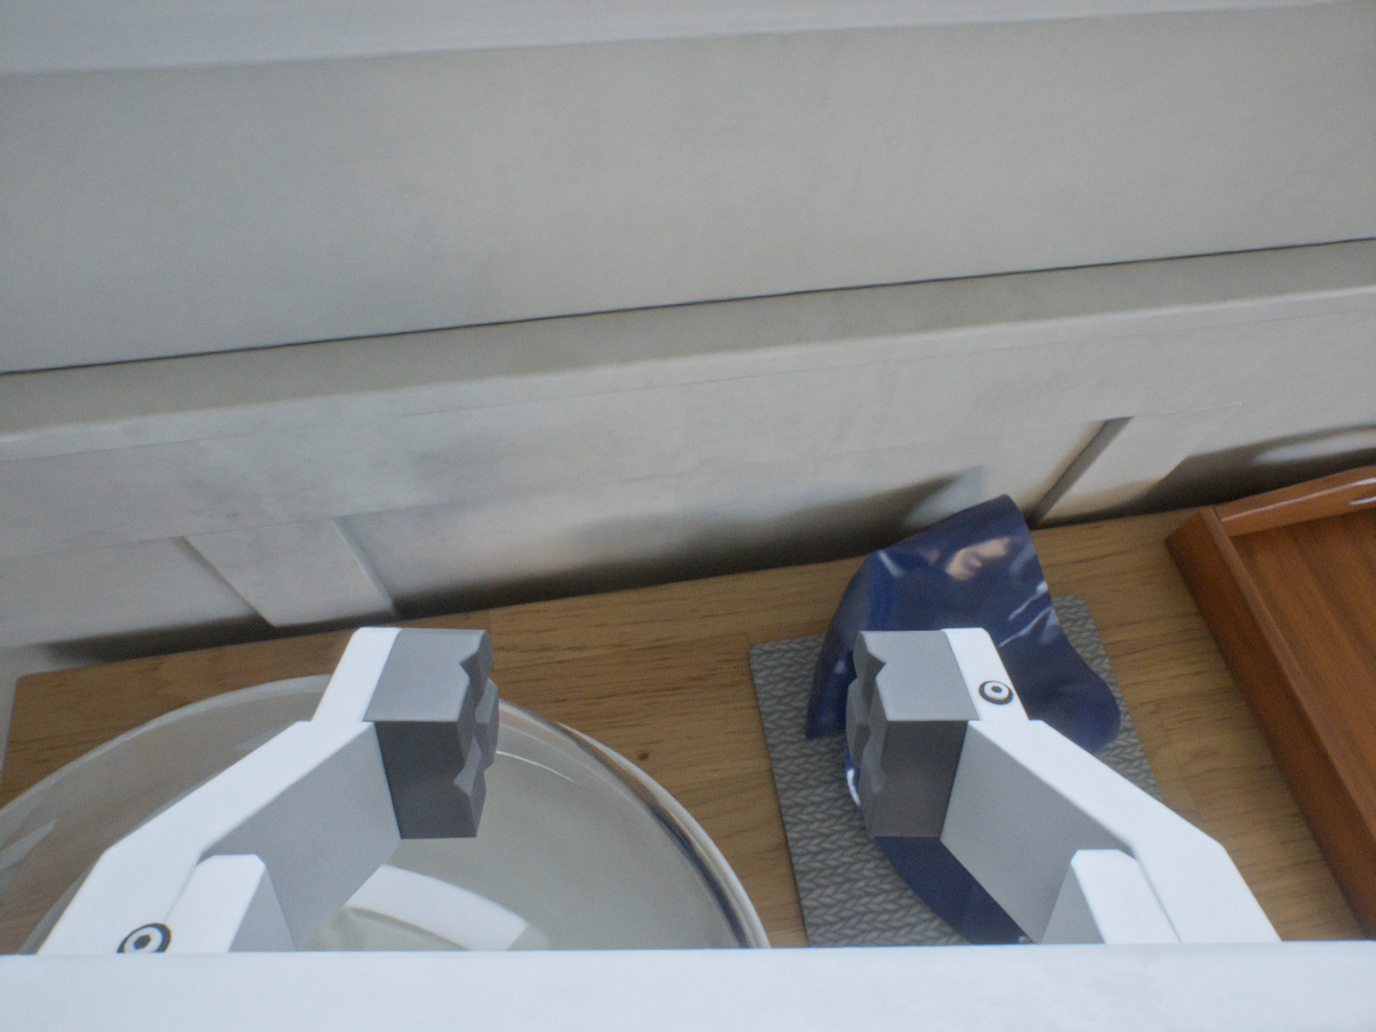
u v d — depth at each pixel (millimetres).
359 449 350
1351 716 493
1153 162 305
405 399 303
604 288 311
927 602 489
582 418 360
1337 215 350
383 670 96
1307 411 505
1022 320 333
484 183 262
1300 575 531
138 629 478
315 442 341
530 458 379
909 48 248
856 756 109
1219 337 395
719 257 308
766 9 211
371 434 343
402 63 224
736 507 479
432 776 94
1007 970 60
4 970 58
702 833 339
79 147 228
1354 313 398
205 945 67
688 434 386
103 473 333
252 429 302
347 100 230
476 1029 55
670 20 210
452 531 445
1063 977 59
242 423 298
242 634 507
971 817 95
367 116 235
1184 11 234
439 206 266
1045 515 547
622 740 467
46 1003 56
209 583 446
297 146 239
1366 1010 57
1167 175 312
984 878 96
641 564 523
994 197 306
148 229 254
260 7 189
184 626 485
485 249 285
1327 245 364
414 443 354
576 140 255
